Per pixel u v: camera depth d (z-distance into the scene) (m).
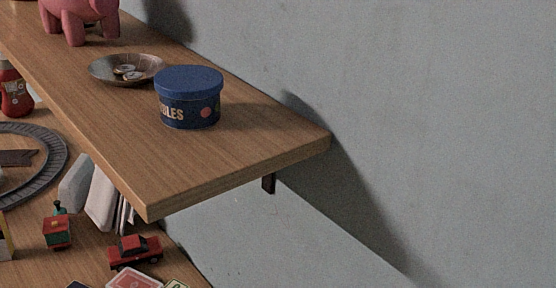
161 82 0.451
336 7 0.427
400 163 0.424
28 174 1.135
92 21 0.643
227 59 0.597
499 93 0.332
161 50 0.649
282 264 0.648
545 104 0.310
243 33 0.552
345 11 0.420
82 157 1.076
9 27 0.692
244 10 0.537
